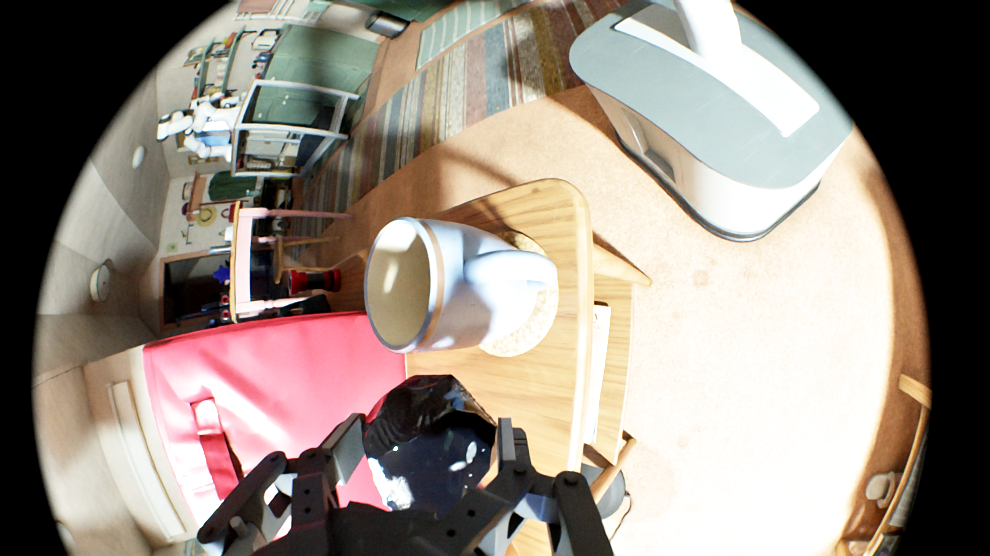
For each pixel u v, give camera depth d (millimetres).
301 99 1155
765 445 395
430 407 124
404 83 920
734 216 281
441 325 130
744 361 421
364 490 287
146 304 1687
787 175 119
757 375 402
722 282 425
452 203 890
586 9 267
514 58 534
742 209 244
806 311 285
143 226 1010
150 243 1328
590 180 565
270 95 922
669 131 215
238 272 992
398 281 177
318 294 531
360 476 283
